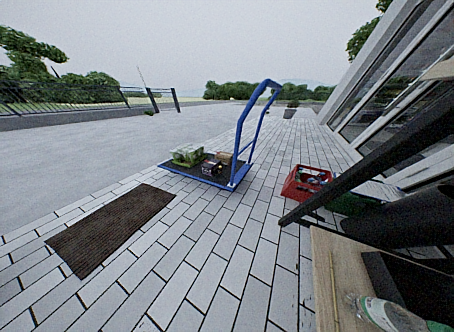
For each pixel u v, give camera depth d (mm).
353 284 367
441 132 189
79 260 531
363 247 457
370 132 1299
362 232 570
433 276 362
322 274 387
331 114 2854
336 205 717
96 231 648
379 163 255
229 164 1038
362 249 451
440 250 535
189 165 971
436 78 172
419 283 361
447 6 1100
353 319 309
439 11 1160
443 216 363
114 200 835
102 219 711
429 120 189
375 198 610
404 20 1715
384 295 329
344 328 297
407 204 439
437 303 320
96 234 634
